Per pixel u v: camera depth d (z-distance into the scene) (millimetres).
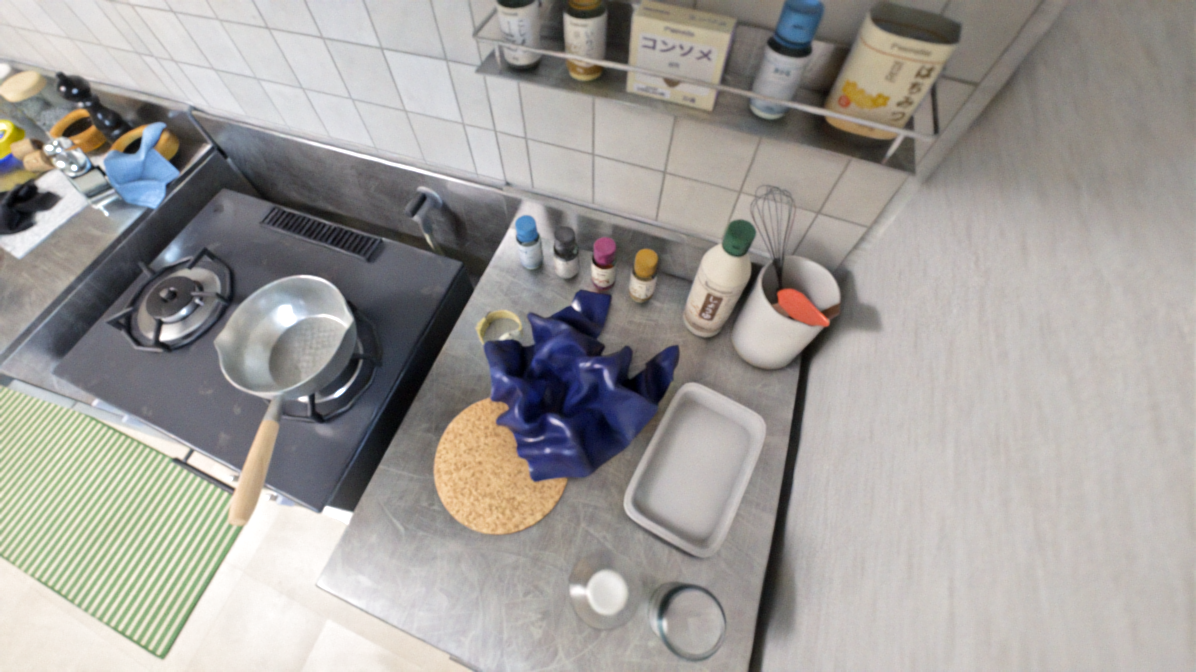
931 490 339
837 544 453
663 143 590
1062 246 281
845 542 439
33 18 845
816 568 479
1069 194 287
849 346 586
